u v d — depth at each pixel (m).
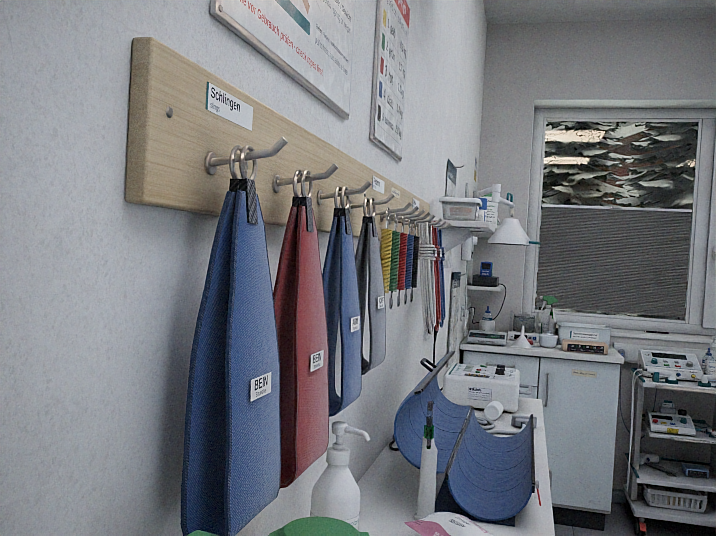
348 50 1.142
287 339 0.820
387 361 1.683
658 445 3.822
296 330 0.758
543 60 3.956
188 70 0.604
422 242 1.765
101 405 0.543
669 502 3.446
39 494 0.479
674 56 3.784
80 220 0.504
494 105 4.026
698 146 3.954
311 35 0.955
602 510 3.415
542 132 4.164
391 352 1.727
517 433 1.875
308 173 0.815
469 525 1.068
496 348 3.486
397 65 1.540
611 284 4.083
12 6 0.427
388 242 1.318
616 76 3.859
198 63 0.663
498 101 4.021
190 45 0.646
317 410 0.828
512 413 2.148
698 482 3.359
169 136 0.579
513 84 3.999
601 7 3.663
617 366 3.372
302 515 1.080
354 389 0.993
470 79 3.268
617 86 3.858
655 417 3.454
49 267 0.475
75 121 0.492
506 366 3.468
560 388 3.440
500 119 4.019
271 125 0.800
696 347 3.770
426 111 2.037
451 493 1.251
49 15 0.460
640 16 3.777
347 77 1.146
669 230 3.999
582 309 4.122
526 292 4.195
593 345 3.414
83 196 0.506
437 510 1.276
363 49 1.274
